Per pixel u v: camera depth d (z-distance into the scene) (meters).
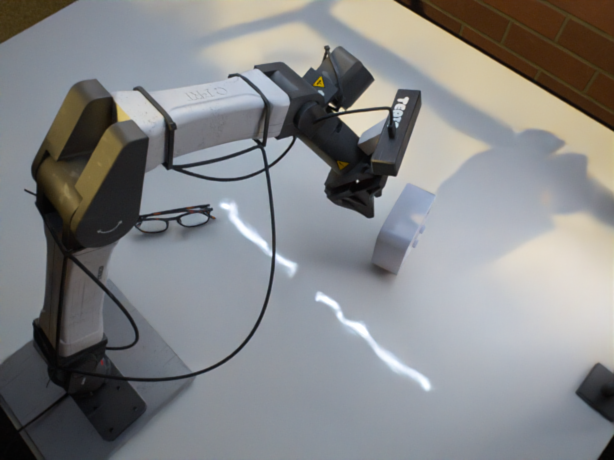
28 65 1.067
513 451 0.695
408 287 0.814
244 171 0.928
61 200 0.445
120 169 0.421
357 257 0.841
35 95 1.025
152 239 0.862
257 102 0.520
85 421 0.704
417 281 0.819
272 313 0.796
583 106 1.165
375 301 0.804
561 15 1.065
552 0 1.059
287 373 0.751
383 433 0.709
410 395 0.733
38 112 1.003
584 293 0.805
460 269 0.828
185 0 1.162
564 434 0.705
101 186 0.419
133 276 0.829
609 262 0.831
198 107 0.477
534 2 1.091
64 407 0.714
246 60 1.065
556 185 0.905
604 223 0.867
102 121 0.452
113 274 0.831
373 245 0.851
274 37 1.098
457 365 0.753
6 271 0.836
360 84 0.629
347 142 0.657
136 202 0.464
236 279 0.825
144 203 0.897
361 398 0.732
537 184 0.907
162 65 1.061
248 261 0.840
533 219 0.872
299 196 0.900
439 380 0.743
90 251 0.488
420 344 0.769
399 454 0.696
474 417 0.718
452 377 0.745
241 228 0.870
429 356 0.760
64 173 0.449
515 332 0.776
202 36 1.103
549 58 1.151
